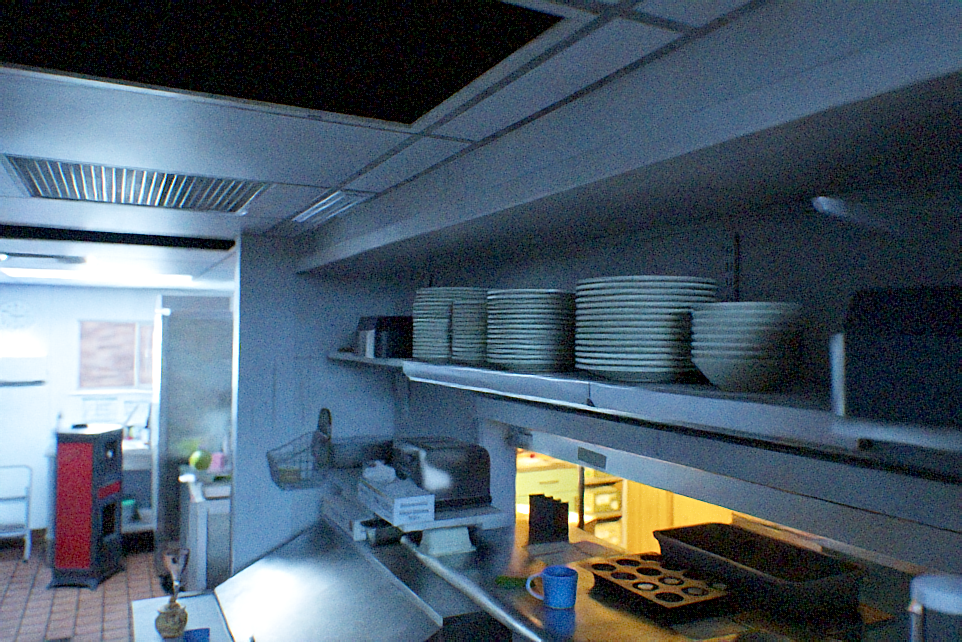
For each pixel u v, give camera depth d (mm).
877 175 1084
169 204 2255
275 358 2945
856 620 1714
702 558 1942
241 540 2874
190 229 2741
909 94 705
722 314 1037
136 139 1433
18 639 4303
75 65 1069
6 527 6068
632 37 933
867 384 714
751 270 1407
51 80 1119
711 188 1193
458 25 914
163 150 1522
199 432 5224
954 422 645
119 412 6469
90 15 898
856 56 720
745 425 951
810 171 1063
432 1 849
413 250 2142
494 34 941
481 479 2294
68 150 1536
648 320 1223
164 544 5107
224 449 4929
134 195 2106
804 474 1225
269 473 2927
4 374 5985
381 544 2332
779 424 898
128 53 1020
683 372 1223
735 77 872
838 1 749
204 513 4037
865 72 711
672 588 1768
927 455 1083
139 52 1016
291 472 2855
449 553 2125
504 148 1391
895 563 3094
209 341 5264
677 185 1173
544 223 1591
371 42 971
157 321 5470
